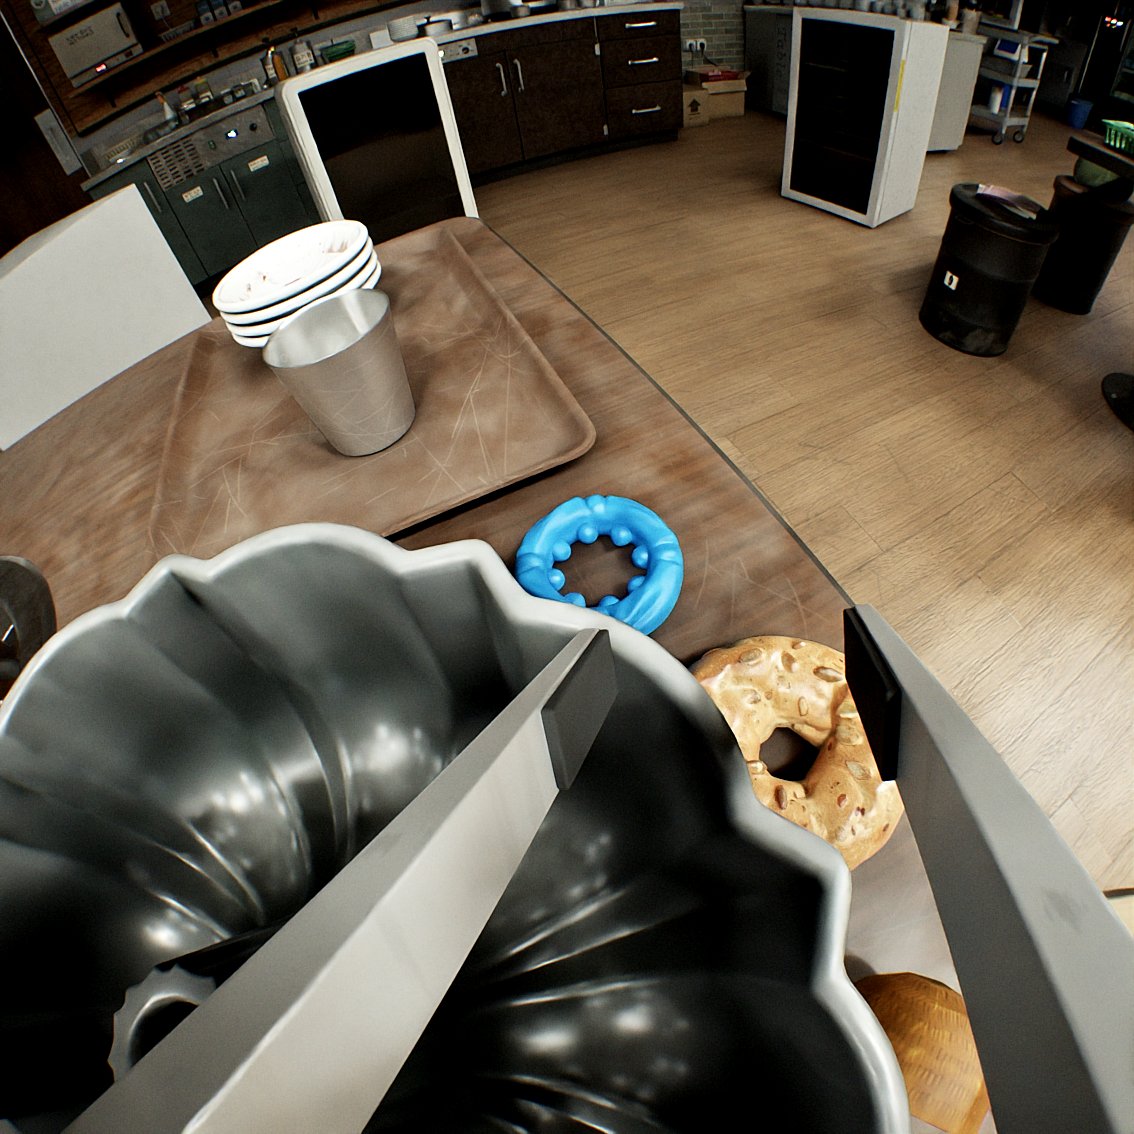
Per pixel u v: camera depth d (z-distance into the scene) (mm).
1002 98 3546
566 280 1800
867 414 1261
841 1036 65
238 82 2041
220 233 2153
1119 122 663
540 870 165
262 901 155
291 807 177
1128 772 686
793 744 182
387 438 287
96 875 137
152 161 1736
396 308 391
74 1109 86
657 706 110
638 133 2631
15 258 519
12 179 1745
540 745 71
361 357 240
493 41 1979
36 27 1192
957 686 852
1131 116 3069
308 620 157
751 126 2957
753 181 2274
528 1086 119
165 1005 72
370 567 134
